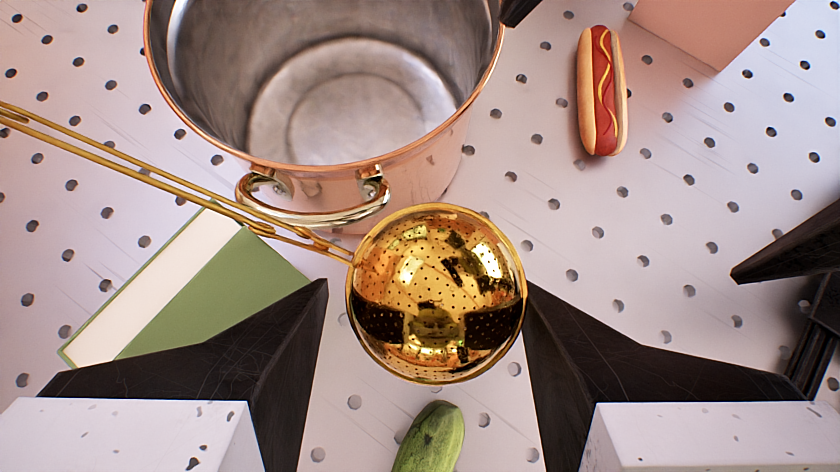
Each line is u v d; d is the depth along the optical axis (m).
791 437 0.066
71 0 0.511
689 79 0.500
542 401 0.104
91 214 0.443
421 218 0.112
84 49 0.493
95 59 0.490
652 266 0.441
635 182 0.464
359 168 0.279
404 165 0.315
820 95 0.498
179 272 0.251
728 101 0.493
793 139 0.482
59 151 0.460
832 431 0.067
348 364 0.410
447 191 0.457
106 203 0.446
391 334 0.104
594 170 0.467
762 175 0.470
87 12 0.507
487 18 0.328
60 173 0.454
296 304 0.113
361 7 0.449
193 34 0.343
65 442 0.065
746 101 0.493
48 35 0.498
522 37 0.509
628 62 0.503
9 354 0.405
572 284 0.434
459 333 0.102
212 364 0.084
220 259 0.258
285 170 0.278
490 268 0.105
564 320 0.104
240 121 0.444
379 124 0.471
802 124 0.487
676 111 0.488
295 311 0.109
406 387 0.406
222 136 0.370
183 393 0.077
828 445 0.065
